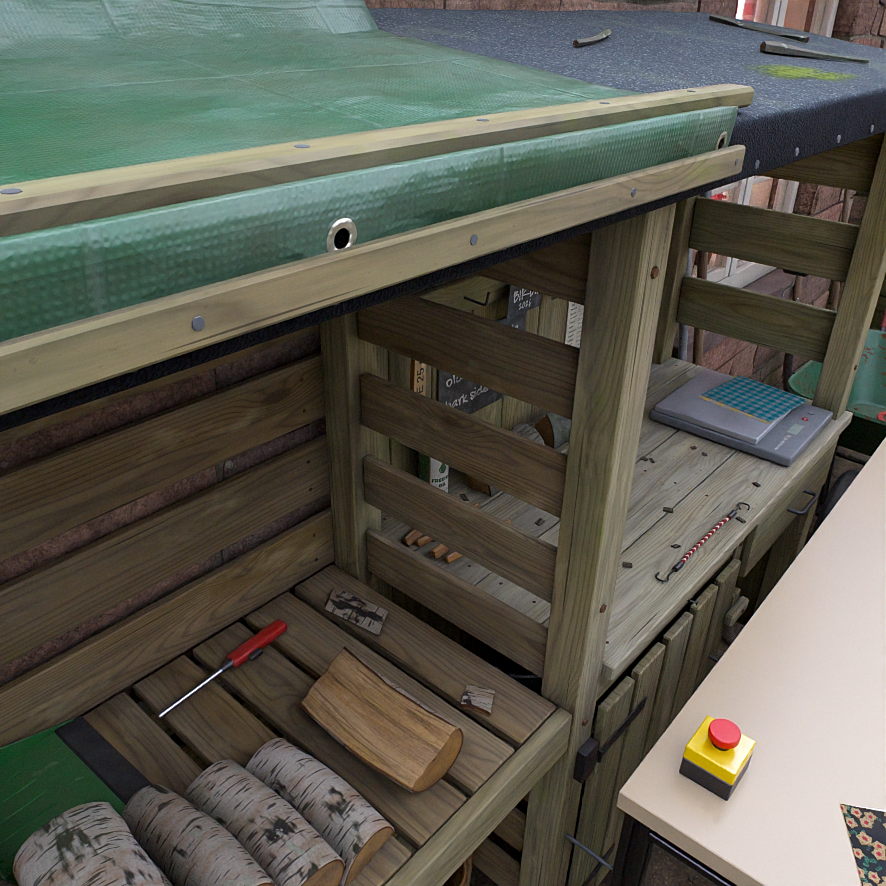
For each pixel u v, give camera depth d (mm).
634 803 997
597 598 1158
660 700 1572
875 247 1824
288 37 880
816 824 967
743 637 1256
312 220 419
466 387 1721
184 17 816
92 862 815
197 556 1314
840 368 1980
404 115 619
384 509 1451
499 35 1129
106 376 350
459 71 821
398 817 1097
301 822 996
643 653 2002
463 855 1122
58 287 329
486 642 1391
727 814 979
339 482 1476
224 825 991
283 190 397
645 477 1778
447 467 1646
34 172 418
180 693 1286
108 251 338
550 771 1366
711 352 2906
